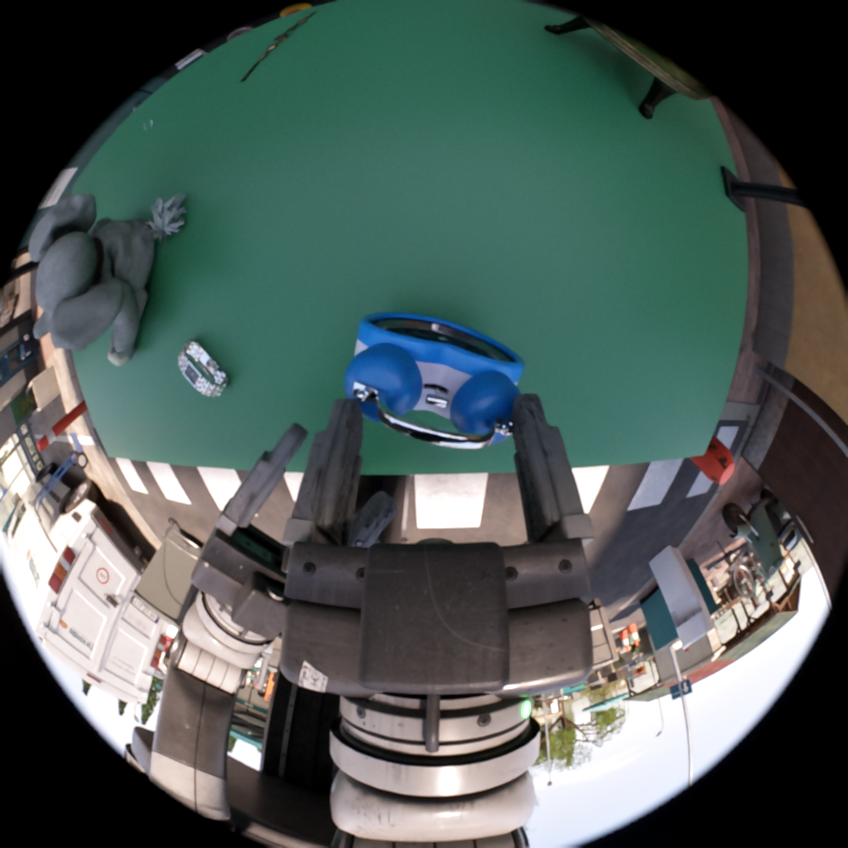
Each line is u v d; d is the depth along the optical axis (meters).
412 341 0.158
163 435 0.340
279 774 0.139
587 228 0.198
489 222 0.207
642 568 2.033
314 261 0.227
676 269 0.199
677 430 0.315
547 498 0.099
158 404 0.309
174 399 0.304
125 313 0.174
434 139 0.160
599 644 1.095
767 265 0.457
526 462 0.126
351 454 0.137
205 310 0.244
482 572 0.055
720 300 0.202
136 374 0.279
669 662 2.639
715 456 0.377
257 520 1.614
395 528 0.685
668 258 0.195
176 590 1.346
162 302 0.229
